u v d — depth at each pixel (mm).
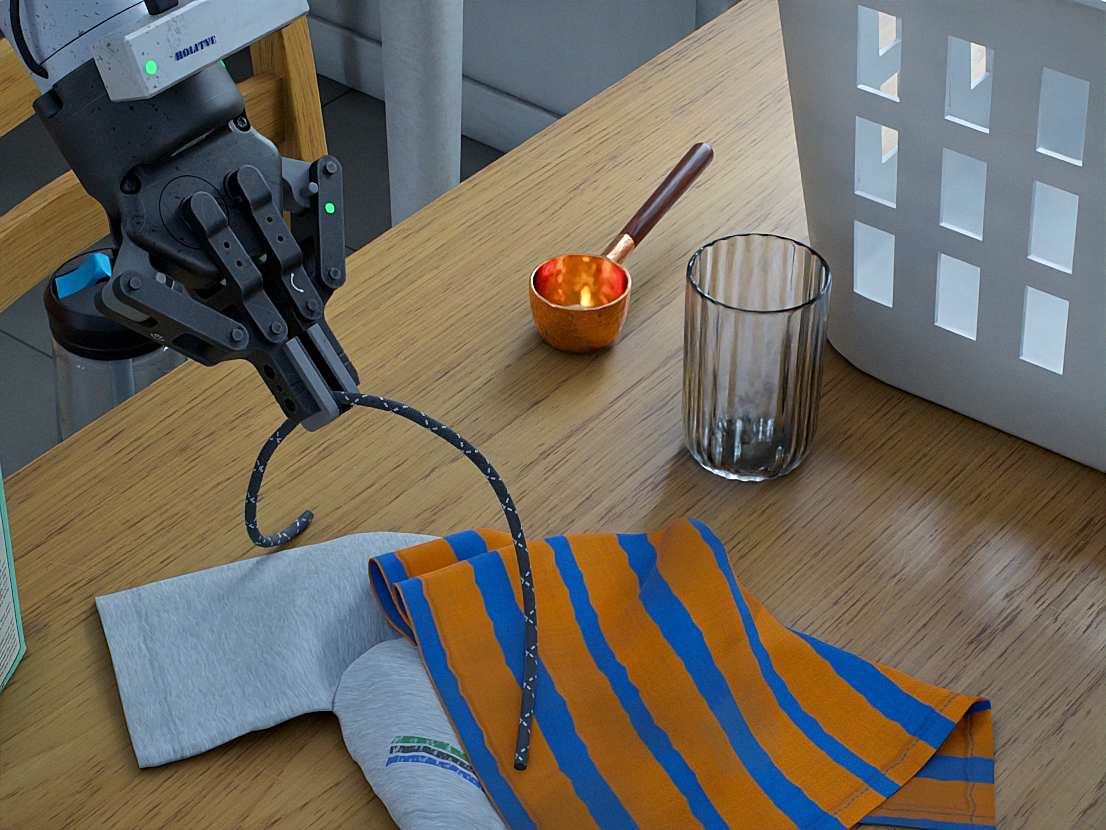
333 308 1338
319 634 1110
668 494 1221
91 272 1430
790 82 1227
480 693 1076
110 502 1210
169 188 1060
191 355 1069
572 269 1327
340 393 1080
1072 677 1125
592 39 2743
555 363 1303
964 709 1085
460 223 1403
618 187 1434
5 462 2443
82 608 1151
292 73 1705
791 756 1078
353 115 2955
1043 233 1396
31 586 1163
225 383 1285
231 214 1074
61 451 1240
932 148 1174
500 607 1106
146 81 992
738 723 1075
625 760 1061
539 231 1398
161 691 1103
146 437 1250
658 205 1355
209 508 1208
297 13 1043
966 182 1434
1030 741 1093
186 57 1005
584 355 1308
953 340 1241
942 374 1259
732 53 1555
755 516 1209
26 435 2476
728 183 1439
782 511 1212
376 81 2970
